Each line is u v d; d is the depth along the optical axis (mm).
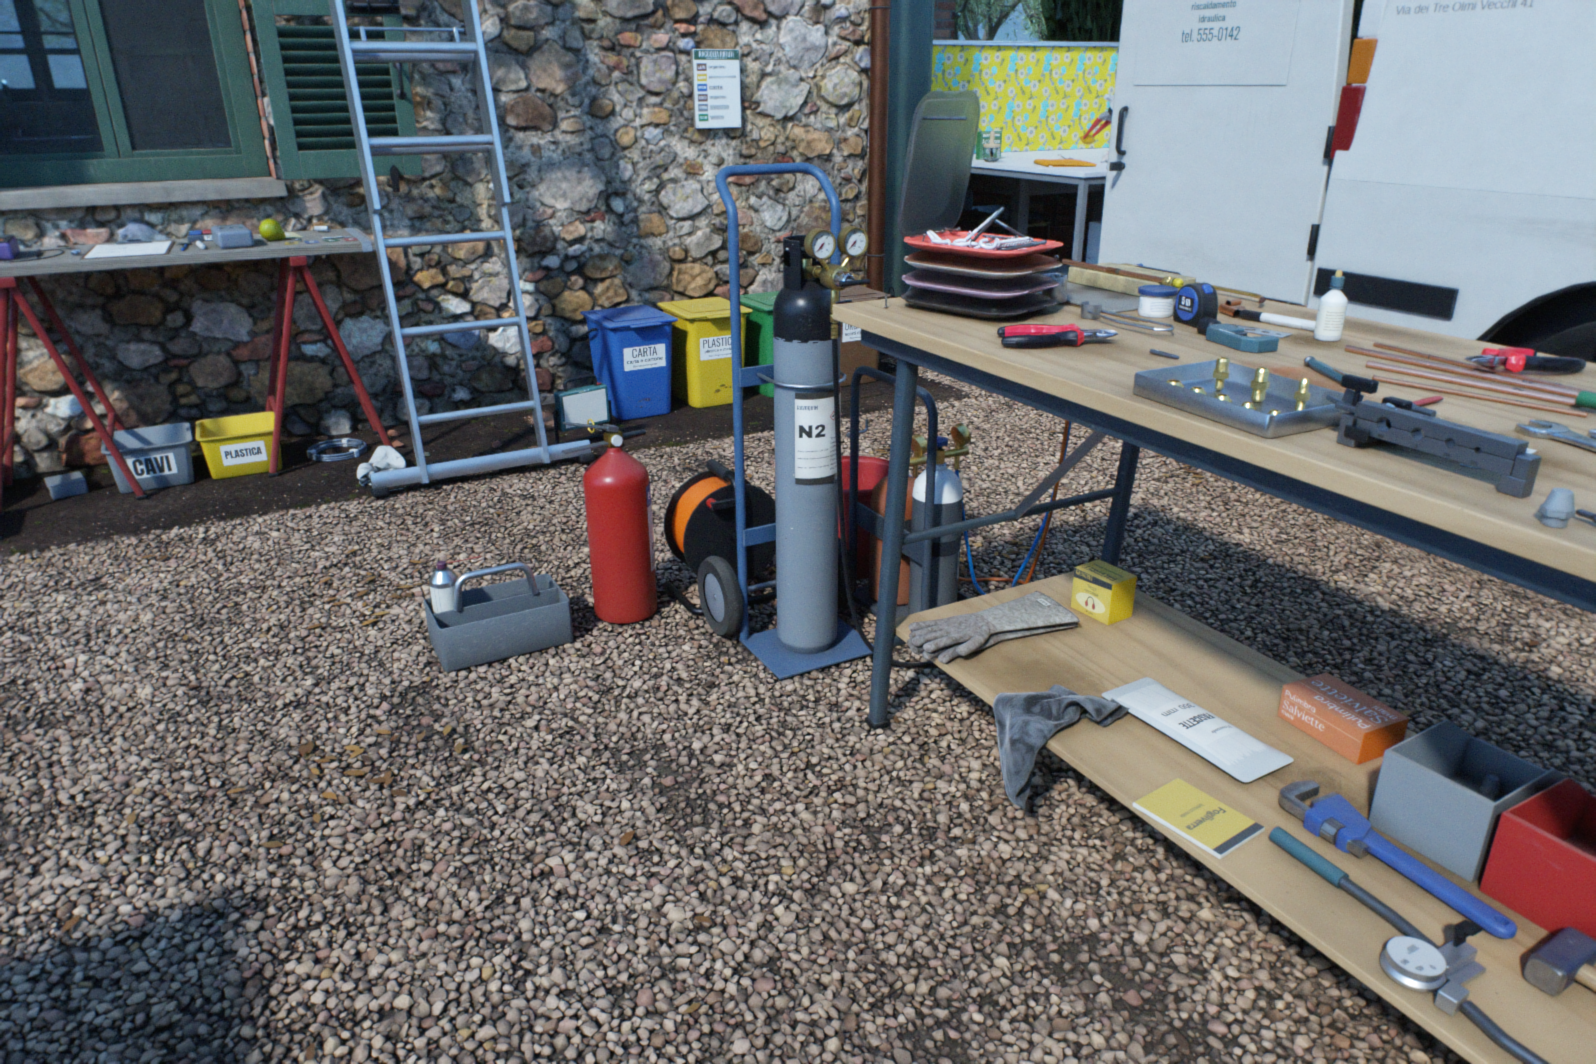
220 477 3641
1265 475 1230
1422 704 2295
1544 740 2172
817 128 4647
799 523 2345
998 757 2126
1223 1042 1505
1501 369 1485
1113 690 1880
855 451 2632
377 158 3743
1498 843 1397
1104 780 1664
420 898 1761
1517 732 2197
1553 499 957
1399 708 2282
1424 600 2744
